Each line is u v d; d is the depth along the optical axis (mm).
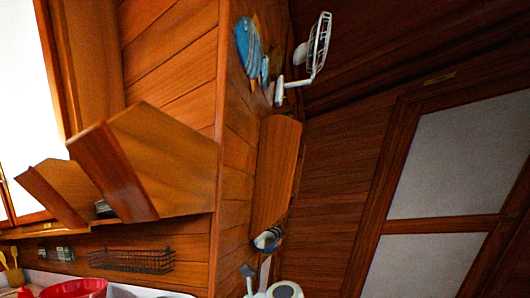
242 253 866
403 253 1828
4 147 764
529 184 1379
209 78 477
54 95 509
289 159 736
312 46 746
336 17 901
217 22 436
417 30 1047
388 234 1843
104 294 800
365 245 1953
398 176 1703
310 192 2055
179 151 380
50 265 1321
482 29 1131
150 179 329
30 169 376
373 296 2040
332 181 1934
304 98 1523
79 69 501
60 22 452
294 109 1315
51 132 569
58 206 453
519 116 1332
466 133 1463
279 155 750
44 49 481
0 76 634
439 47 1223
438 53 1234
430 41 1157
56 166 484
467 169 1506
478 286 1634
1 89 653
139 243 780
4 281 1580
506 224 1474
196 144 424
